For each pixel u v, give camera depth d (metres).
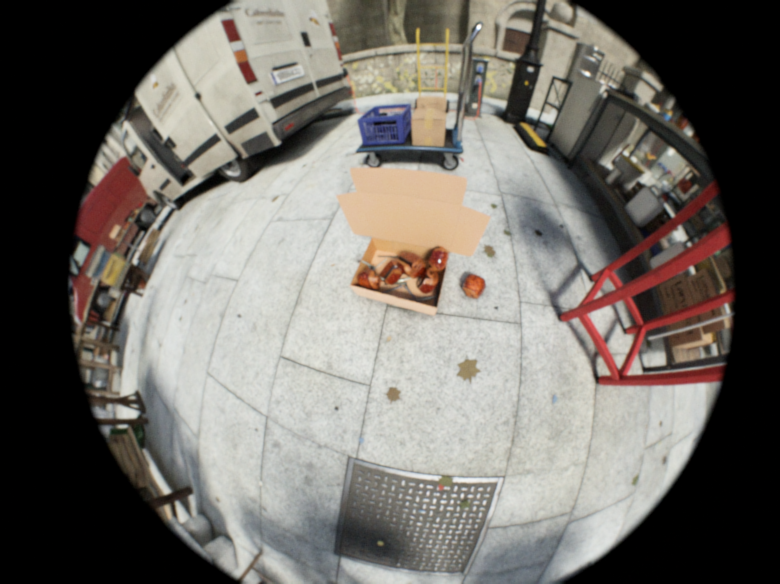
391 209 0.551
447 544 0.278
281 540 0.255
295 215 1.018
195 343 0.703
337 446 0.498
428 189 0.436
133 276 1.082
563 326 0.596
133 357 0.673
